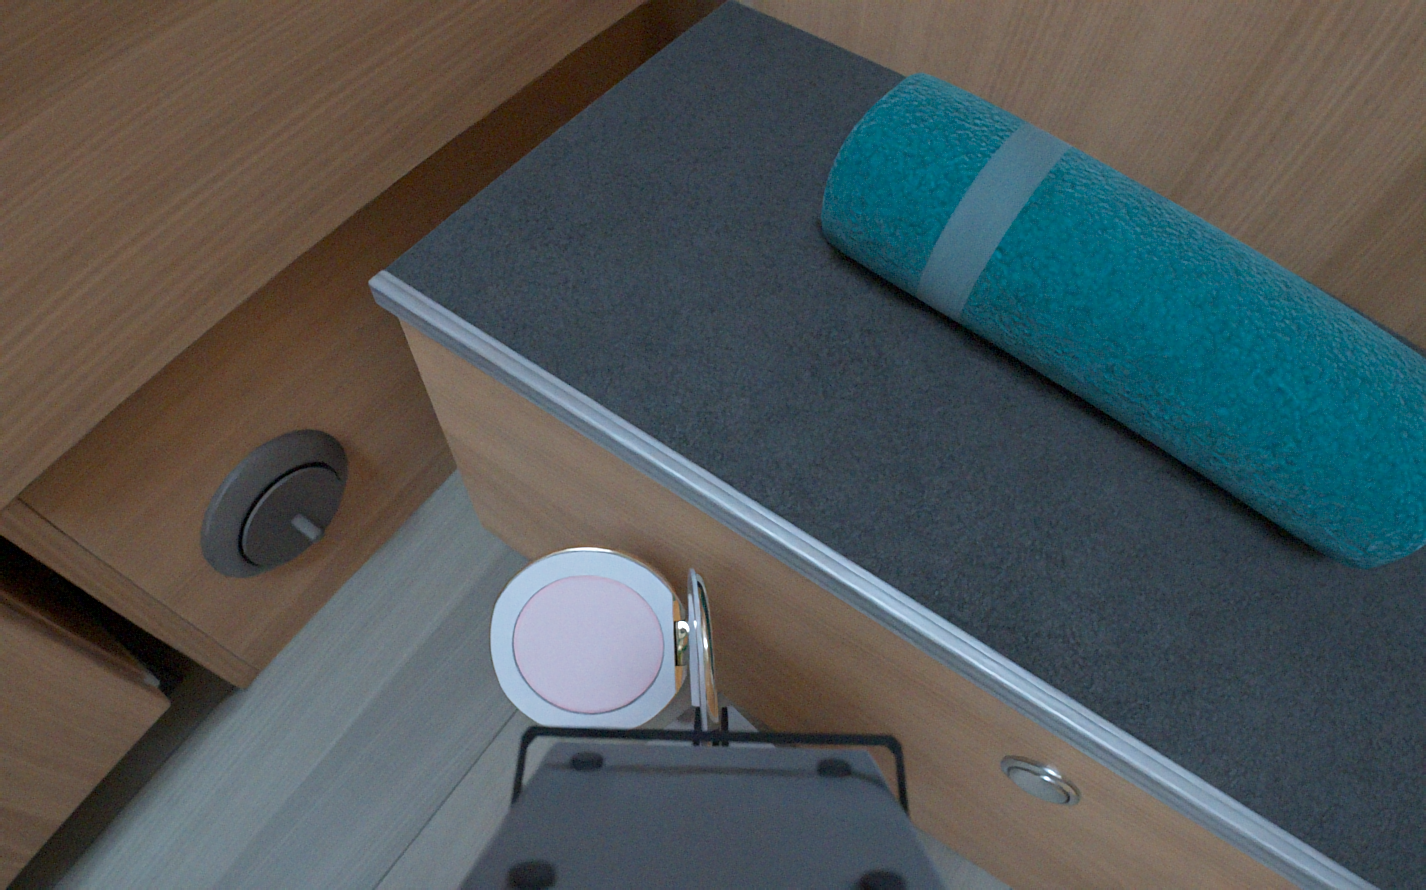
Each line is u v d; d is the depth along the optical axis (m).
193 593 0.401
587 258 0.350
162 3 0.220
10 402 0.245
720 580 0.363
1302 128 0.334
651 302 0.341
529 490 0.429
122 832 0.439
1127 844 0.318
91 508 0.317
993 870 0.452
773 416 0.316
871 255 0.313
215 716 0.478
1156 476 0.315
